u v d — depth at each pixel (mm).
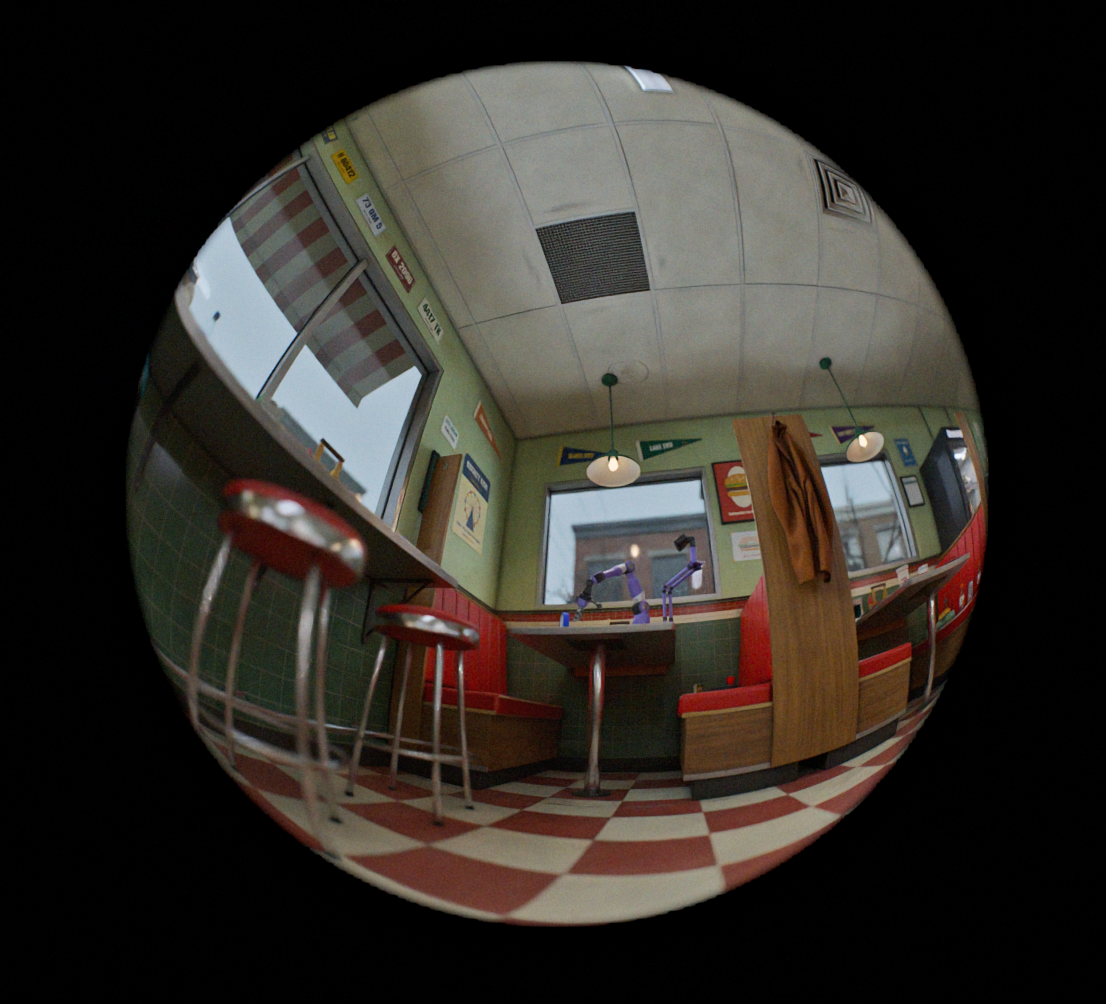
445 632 1060
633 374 2948
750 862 352
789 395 2926
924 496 2229
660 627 1501
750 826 617
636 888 371
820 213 1484
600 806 1142
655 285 2268
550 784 1614
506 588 2952
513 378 3051
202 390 642
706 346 2642
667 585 1945
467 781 1023
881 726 912
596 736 1508
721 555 2632
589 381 3043
